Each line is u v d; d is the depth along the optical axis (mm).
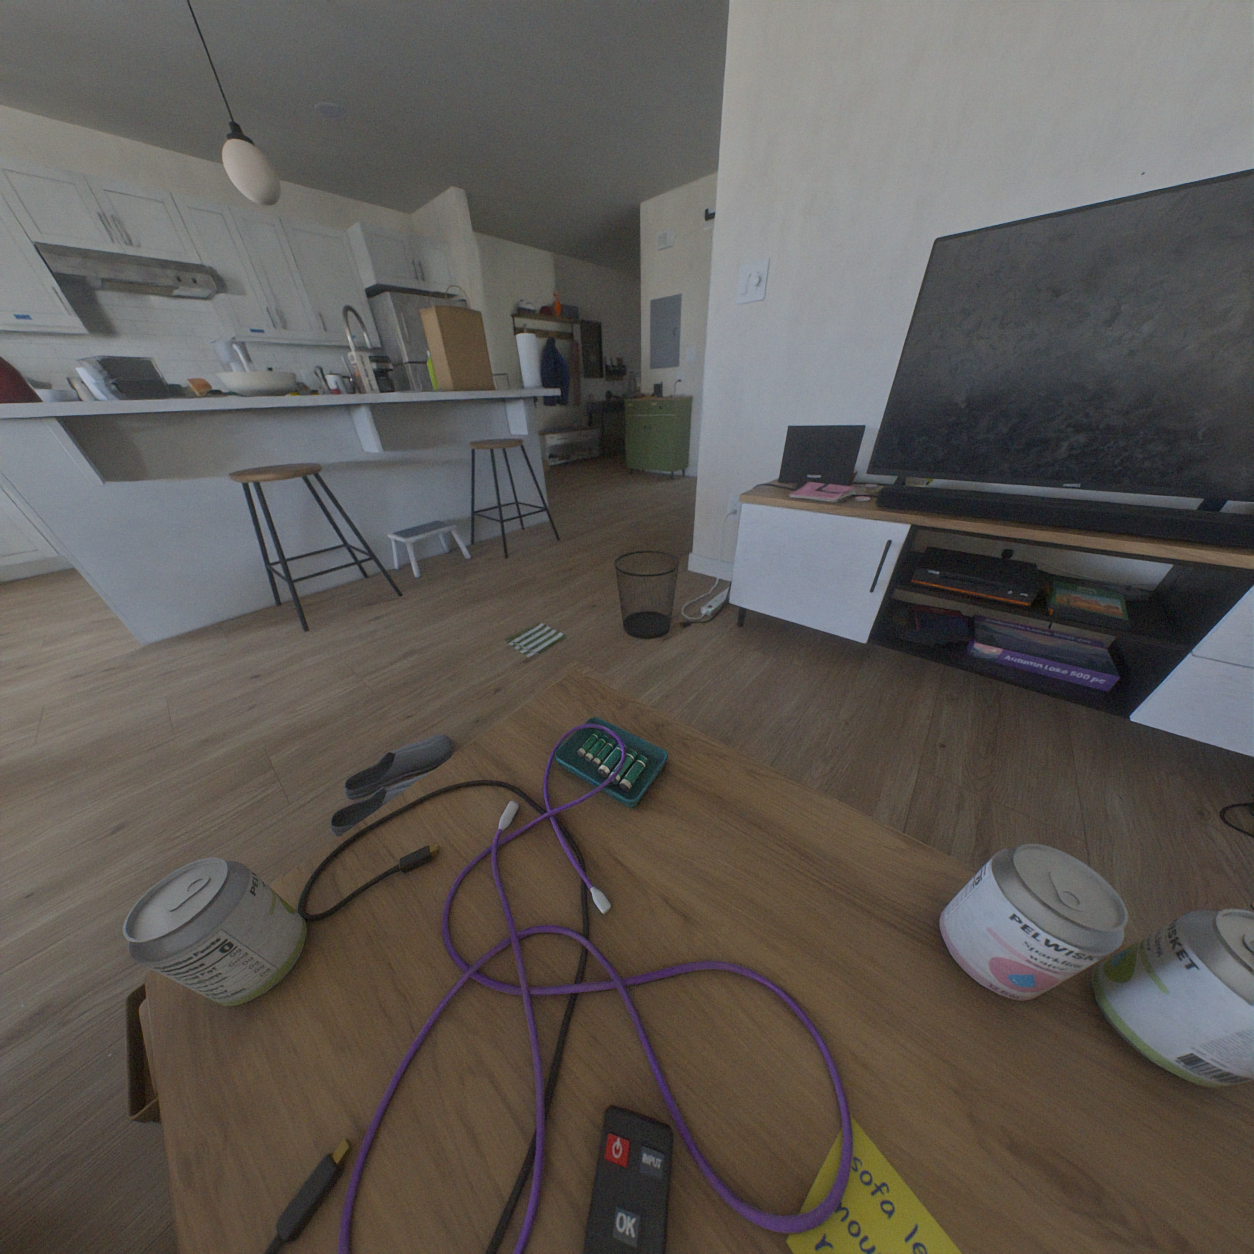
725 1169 239
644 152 2955
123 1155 529
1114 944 239
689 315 3885
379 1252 221
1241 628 783
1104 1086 261
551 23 1903
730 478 1810
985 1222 221
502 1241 222
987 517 987
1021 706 1181
